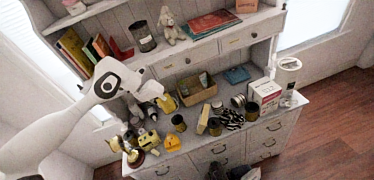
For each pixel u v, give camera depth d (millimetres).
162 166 996
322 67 1871
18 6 819
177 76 1242
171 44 811
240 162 1336
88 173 1898
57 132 462
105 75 576
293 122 1081
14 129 1300
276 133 1122
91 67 879
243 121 931
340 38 1591
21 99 1156
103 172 1953
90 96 638
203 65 1236
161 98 700
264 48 1069
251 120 922
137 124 1089
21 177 408
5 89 1076
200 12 963
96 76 578
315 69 1859
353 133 1480
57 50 709
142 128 1035
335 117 1634
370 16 1518
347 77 1925
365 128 1479
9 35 891
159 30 972
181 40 848
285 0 1196
